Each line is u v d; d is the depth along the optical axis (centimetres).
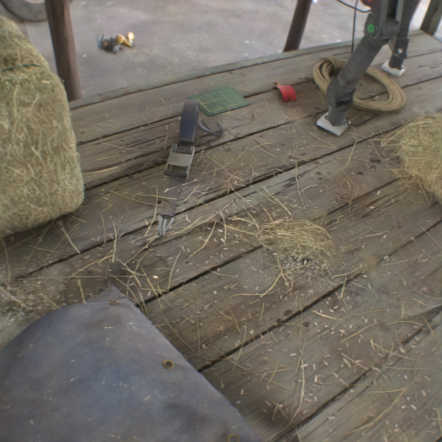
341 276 97.0
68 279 88.5
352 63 119.4
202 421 65.1
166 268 92.8
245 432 64.5
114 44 346.3
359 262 100.4
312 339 85.2
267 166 120.9
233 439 63.7
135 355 71.2
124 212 103.2
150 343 73.8
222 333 84.2
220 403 67.6
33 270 89.2
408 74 174.9
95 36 341.4
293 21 325.4
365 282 96.4
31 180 84.8
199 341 82.0
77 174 91.6
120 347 71.6
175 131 127.5
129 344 72.4
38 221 93.9
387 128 142.4
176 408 65.7
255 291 91.8
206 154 121.1
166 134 126.0
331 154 128.1
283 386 77.5
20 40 86.2
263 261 97.6
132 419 64.0
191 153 116.1
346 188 118.1
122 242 96.9
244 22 416.7
